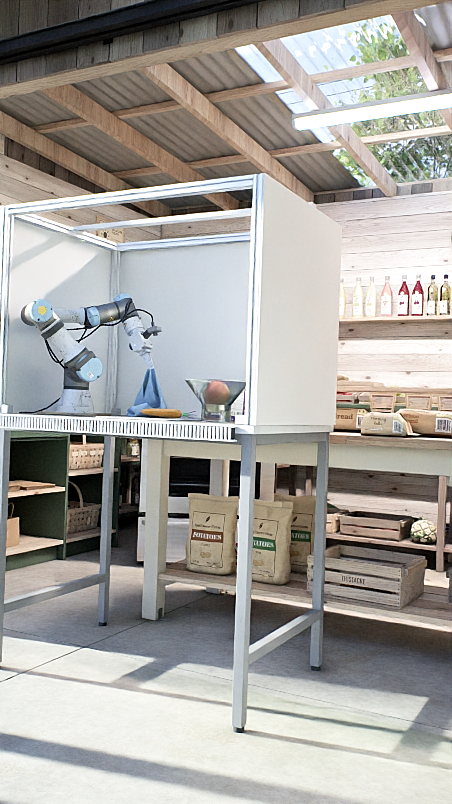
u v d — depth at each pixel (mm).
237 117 4487
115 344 3086
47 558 4232
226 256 2867
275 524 3042
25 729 2065
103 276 3046
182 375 2945
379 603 2764
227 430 2088
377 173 4896
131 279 3070
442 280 5057
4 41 2829
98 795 1732
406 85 7352
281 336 2214
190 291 2938
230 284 2856
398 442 2649
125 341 3076
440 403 3207
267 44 3392
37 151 4805
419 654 2833
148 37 2647
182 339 2949
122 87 4211
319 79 3869
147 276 3034
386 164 7404
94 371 2515
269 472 4168
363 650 2856
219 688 2418
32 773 1823
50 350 2537
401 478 5152
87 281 2957
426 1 2261
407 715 2256
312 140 4745
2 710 2186
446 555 4422
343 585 2847
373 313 5151
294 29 2456
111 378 3068
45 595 2728
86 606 3332
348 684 2495
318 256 2459
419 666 2698
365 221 5319
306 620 2497
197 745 2006
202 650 2788
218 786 1793
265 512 3092
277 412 2204
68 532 4465
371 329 5278
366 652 2834
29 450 4414
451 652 2871
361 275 5322
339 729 2139
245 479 2100
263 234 2087
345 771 1891
